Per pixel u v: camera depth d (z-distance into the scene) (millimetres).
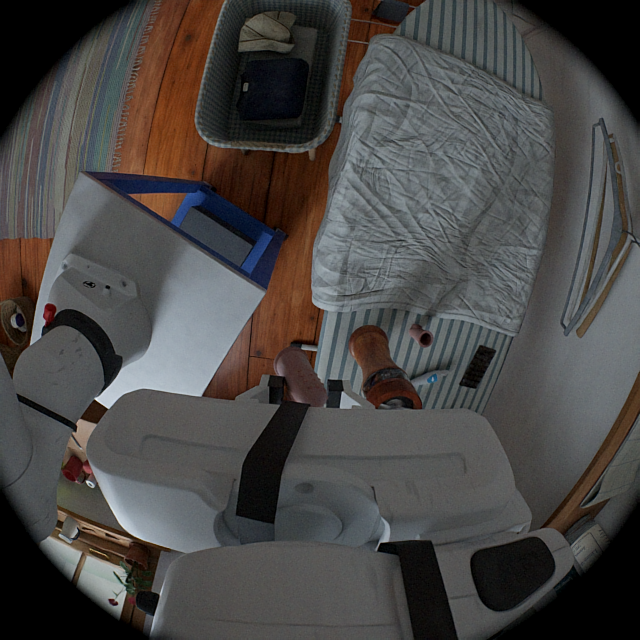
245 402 161
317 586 51
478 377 590
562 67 509
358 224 470
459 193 467
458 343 560
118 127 1059
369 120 417
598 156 473
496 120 424
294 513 103
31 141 978
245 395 180
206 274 462
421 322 539
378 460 131
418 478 120
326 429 146
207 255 453
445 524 102
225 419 145
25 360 248
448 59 383
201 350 502
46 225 1155
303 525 105
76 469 997
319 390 186
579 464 472
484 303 533
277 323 1437
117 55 913
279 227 1298
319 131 691
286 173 1224
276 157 1198
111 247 431
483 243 498
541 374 668
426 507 102
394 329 539
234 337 499
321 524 105
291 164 1213
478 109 417
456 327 548
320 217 1297
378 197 462
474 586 54
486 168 454
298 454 129
